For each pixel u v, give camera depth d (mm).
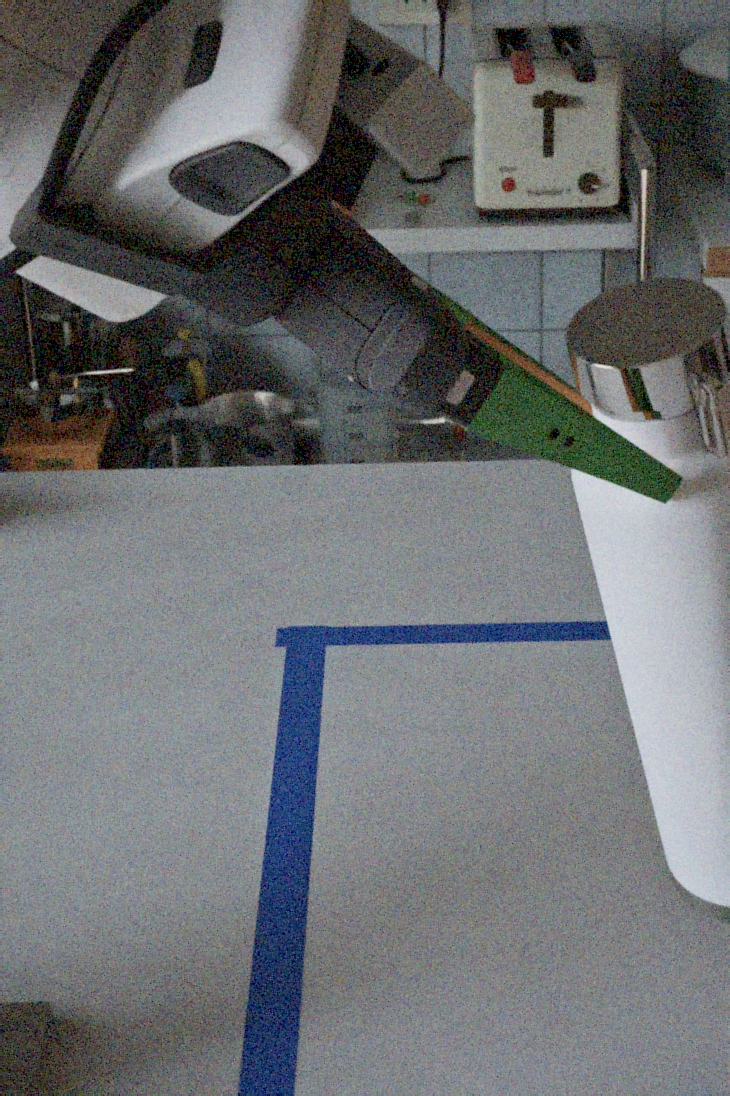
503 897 1308
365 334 566
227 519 1865
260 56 513
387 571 1754
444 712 1528
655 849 1353
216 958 1258
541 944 1261
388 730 1506
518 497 1890
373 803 1415
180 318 2624
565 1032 1183
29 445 2299
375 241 625
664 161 2462
